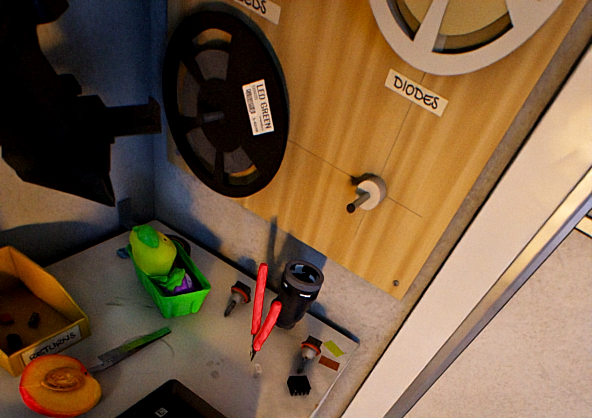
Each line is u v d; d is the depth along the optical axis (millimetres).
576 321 495
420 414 721
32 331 447
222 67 428
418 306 539
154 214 673
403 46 336
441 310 528
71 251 563
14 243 482
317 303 637
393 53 382
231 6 418
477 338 572
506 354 567
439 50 338
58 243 537
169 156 571
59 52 409
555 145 368
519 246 436
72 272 524
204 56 429
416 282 536
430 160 425
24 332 443
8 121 255
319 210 519
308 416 506
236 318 571
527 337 537
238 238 625
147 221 667
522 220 419
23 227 480
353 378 709
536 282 488
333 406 785
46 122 263
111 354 449
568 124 355
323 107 439
